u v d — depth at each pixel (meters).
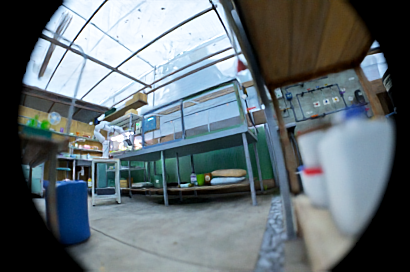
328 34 0.461
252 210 1.177
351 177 0.190
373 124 0.186
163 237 0.790
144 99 3.454
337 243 0.174
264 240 0.616
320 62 0.641
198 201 1.946
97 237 0.713
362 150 0.186
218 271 0.428
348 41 0.482
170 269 0.455
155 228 0.956
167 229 0.933
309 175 0.406
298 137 0.471
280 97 2.167
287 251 0.468
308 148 0.426
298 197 0.552
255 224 0.850
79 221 0.640
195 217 1.197
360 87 1.648
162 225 1.024
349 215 0.180
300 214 0.380
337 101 1.715
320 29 0.442
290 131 2.038
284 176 0.661
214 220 1.063
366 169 0.176
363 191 0.171
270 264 0.419
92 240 0.657
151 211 1.507
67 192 0.637
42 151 0.522
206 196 2.307
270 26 0.446
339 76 1.832
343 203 0.197
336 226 0.230
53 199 0.390
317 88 1.884
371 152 0.176
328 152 0.250
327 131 0.383
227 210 1.310
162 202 2.065
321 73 0.709
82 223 0.655
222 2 0.262
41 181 1.906
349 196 0.187
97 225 0.941
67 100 3.320
